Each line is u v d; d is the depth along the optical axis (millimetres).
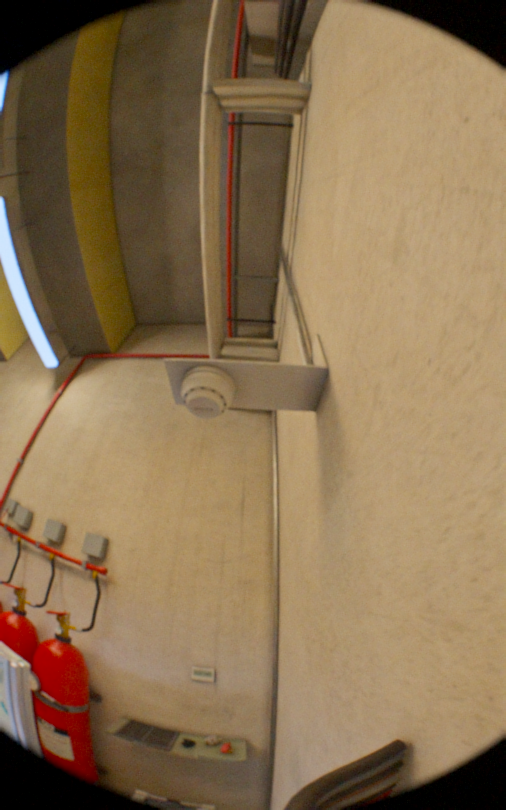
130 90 616
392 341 209
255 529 1133
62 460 1277
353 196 261
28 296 1163
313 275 546
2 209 616
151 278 2065
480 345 102
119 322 2082
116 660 569
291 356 889
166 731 313
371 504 229
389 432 211
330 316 414
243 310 2351
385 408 222
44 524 966
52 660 336
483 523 86
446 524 117
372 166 187
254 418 1632
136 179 1328
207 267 978
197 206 1584
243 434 1538
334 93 206
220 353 1517
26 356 2065
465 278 106
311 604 362
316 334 497
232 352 1426
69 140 624
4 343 1910
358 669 146
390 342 213
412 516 156
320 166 404
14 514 927
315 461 476
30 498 1048
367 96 124
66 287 1485
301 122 558
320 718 152
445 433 134
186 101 829
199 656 670
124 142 1032
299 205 725
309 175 528
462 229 96
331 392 402
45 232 1096
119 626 703
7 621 365
